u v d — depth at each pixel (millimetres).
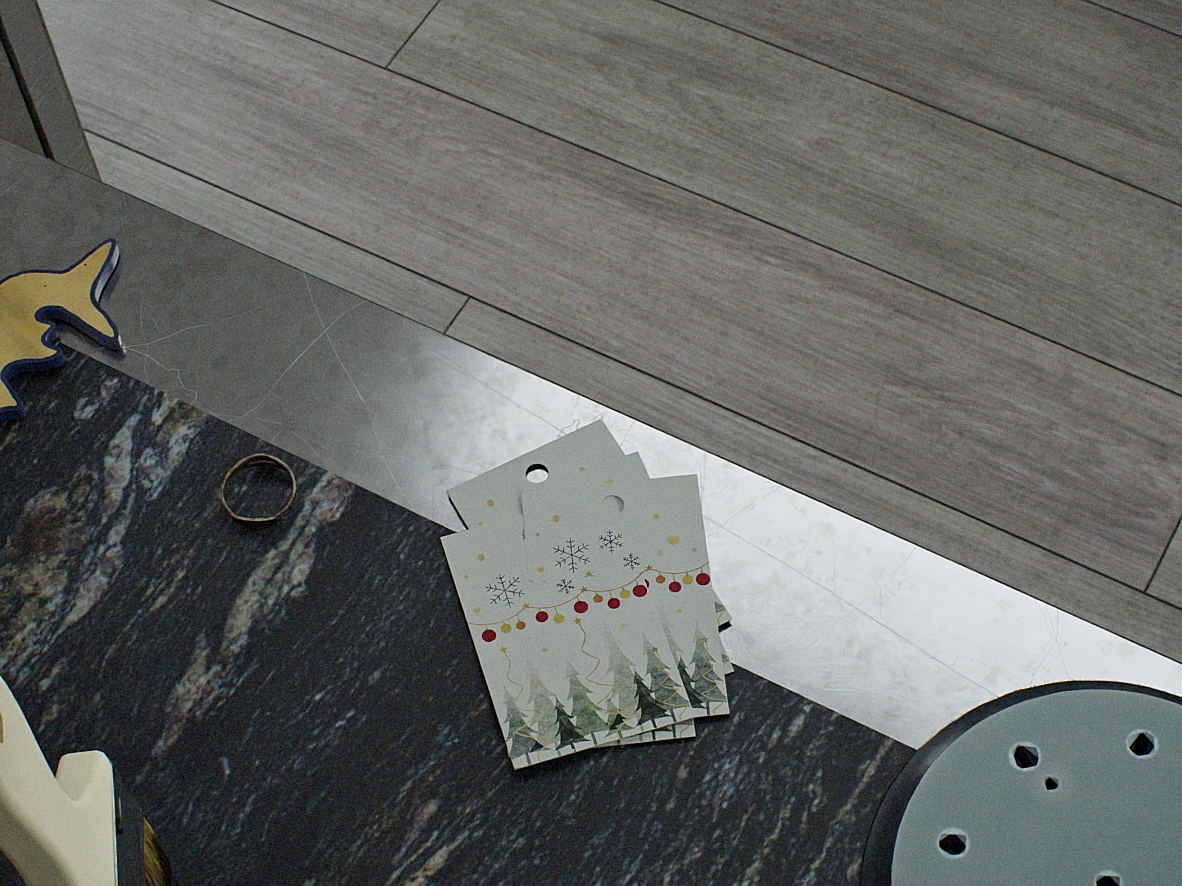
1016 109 1999
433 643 643
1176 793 594
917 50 2040
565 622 641
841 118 2004
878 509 1797
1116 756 601
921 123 1996
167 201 1999
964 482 1805
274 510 669
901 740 620
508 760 623
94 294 707
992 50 2036
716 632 637
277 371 695
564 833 611
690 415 1852
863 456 1823
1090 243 1919
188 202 1997
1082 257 1912
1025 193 1950
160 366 699
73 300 706
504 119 2024
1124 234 1922
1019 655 632
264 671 641
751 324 1895
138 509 671
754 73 2036
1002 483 1803
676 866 604
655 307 1909
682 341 1890
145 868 575
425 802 618
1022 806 595
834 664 634
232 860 612
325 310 706
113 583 659
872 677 631
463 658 640
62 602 656
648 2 2087
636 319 1904
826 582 647
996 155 1973
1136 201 1940
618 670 632
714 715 627
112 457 681
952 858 589
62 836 489
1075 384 1847
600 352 1889
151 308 710
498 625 642
